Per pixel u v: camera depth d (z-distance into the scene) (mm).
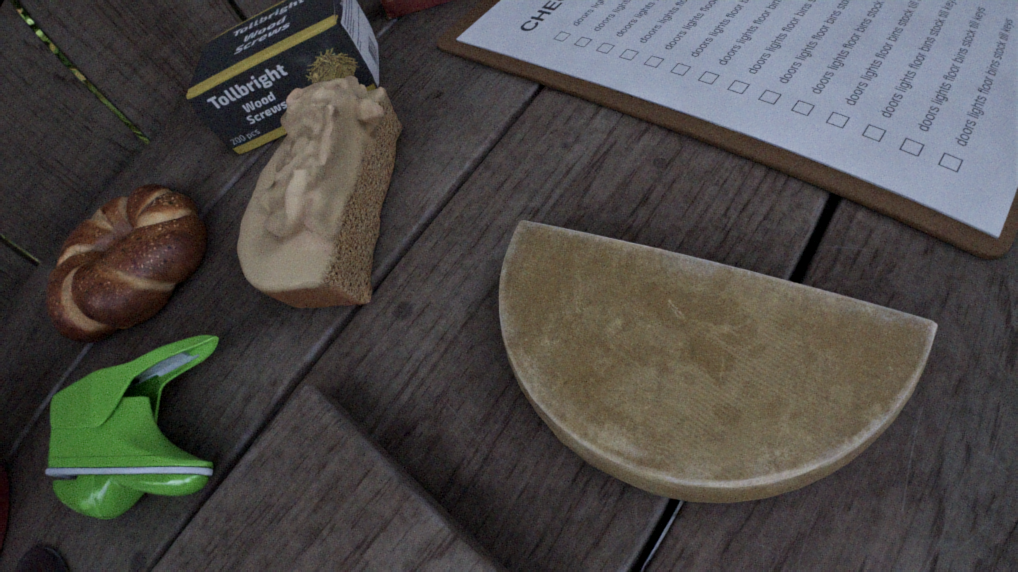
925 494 134
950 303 157
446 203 256
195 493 206
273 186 226
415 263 235
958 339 151
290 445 183
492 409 187
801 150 199
